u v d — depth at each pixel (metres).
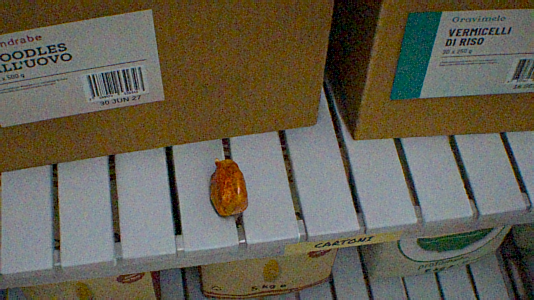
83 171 0.728
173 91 0.666
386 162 0.732
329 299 1.165
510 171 0.727
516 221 0.737
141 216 0.704
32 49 0.589
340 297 1.167
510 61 0.652
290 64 0.664
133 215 0.705
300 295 1.169
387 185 0.720
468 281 1.178
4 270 0.678
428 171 0.727
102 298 1.070
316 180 0.722
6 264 0.681
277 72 0.670
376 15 0.604
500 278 1.180
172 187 1.498
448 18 0.600
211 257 0.713
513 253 1.425
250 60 0.649
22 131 0.676
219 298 1.158
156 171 0.728
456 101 0.700
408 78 0.664
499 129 0.743
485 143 0.743
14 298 1.167
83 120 0.679
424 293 1.169
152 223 0.701
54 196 0.881
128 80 0.642
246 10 0.597
